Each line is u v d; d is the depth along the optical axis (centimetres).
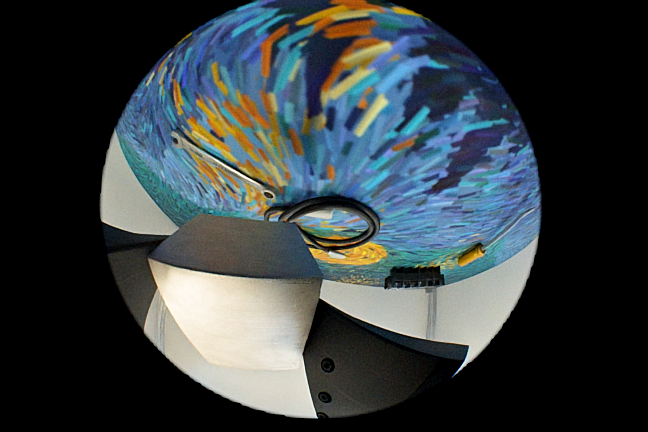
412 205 14.0
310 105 8.3
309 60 5.9
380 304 52.8
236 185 16.2
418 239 19.4
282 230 6.6
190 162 14.0
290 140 10.7
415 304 54.4
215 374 20.2
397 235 19.3
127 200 18.0
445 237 17.9
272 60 5.9
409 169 10.8
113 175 11.0
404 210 14.9
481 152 7.3
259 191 15.6
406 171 11.0
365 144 10.0
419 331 46.1
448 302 46.1
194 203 22.7
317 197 14.6
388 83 6.3
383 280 44.7
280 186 15.2
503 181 8.0
